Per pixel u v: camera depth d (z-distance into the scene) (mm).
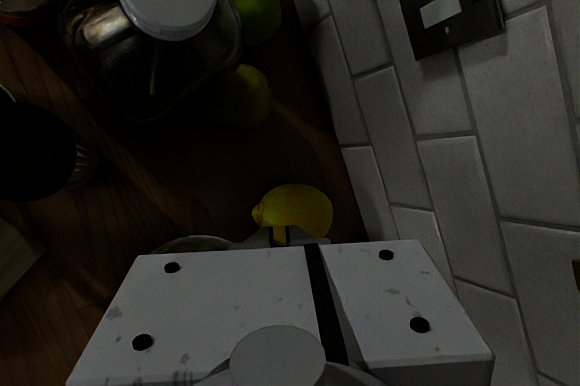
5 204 410
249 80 428
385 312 141
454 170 366
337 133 532
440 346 125
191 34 233
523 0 256
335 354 109
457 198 375
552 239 301
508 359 394
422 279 157
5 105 202
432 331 131
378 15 382
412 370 122
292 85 517
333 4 436
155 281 164
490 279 376
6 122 201
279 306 146
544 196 294
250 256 178
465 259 397
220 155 488
